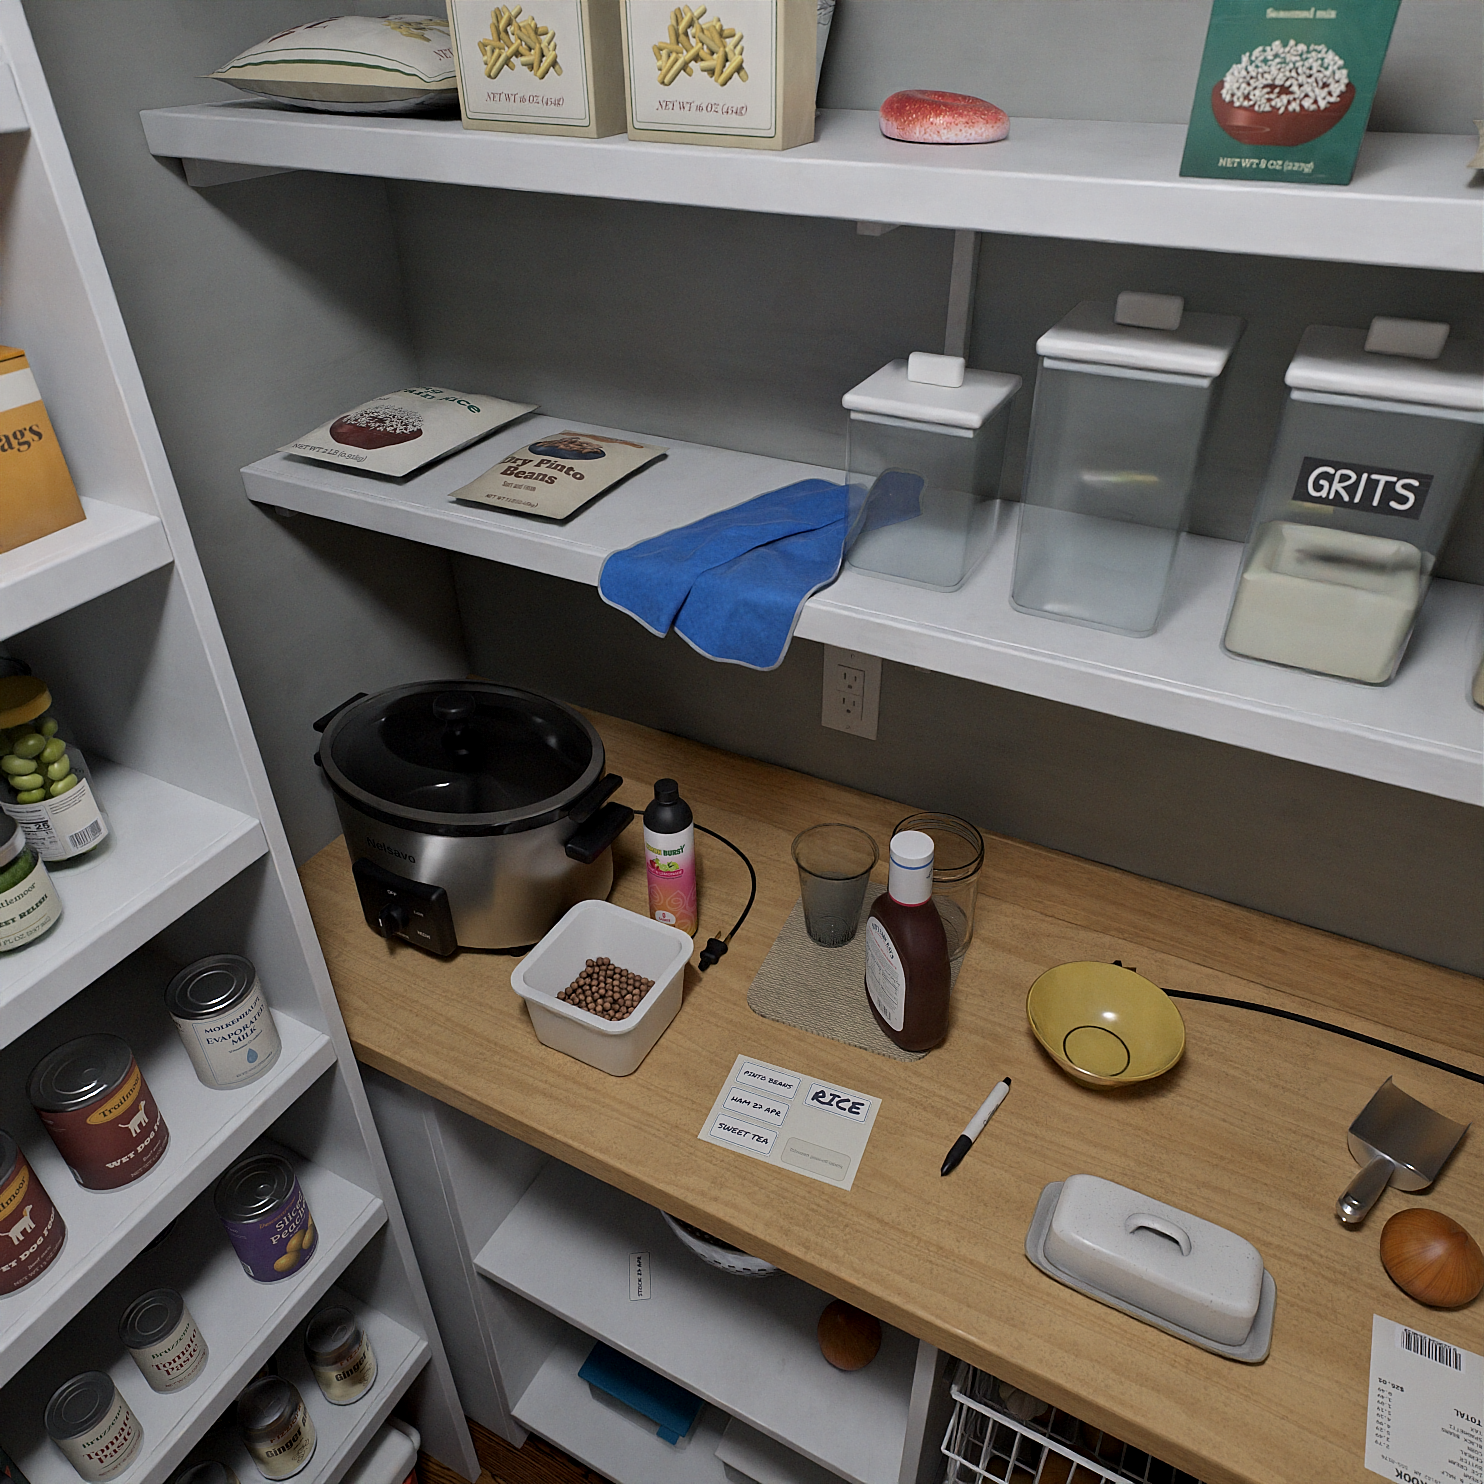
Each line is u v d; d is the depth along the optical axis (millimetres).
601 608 1400
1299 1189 1009
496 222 1186
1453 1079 1106
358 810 1162
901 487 1012
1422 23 766
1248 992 1200
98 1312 1142
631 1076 1114
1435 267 601
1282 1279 941
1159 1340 900
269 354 1153
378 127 871
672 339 1158
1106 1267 906
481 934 1209
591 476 1064
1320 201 609
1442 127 788
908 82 931
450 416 1171
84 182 949
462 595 1508
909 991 1069
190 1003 998
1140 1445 864
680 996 1164
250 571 1202
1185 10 822
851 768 1341
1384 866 1087
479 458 1173
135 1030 1096
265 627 1239
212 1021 987
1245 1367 883
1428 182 626
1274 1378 876
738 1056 1132
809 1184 1014
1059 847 1256
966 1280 940
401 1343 1410
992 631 863
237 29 1034
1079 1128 1061
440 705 1188
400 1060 1134
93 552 743
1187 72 840
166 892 868
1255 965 1197
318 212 1162
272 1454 1242
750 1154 1039
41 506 747
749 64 738
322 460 1170
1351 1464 827
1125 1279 903
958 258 962
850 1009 1178
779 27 718
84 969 821
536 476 1054
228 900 1041
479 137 829
